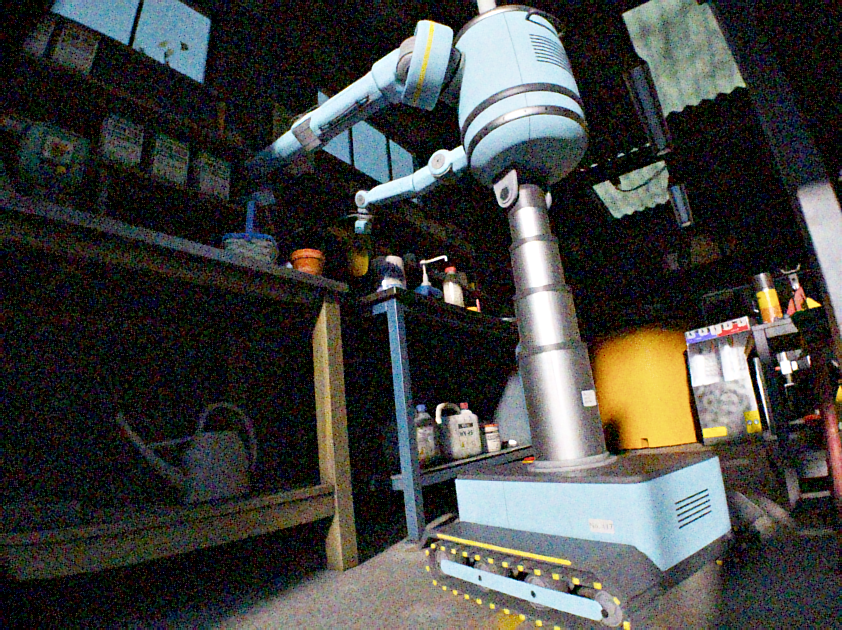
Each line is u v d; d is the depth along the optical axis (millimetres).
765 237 6308
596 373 3899
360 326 1990
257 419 1758
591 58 3888
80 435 1221
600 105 4506
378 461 2273
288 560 1354
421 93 1088
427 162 3581
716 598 699
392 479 1517
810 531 910
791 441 1528
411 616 830
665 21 3494
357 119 1225
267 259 1288
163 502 1107
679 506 721
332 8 2845
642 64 3251
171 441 1035
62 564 672
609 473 766
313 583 1097
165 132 1506
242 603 970
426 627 772
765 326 1177
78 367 1260
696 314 6714
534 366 976
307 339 1918
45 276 946
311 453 1939
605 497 728
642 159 5085
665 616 674
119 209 1466
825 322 725
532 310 1005
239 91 2037
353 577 1123
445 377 2831
